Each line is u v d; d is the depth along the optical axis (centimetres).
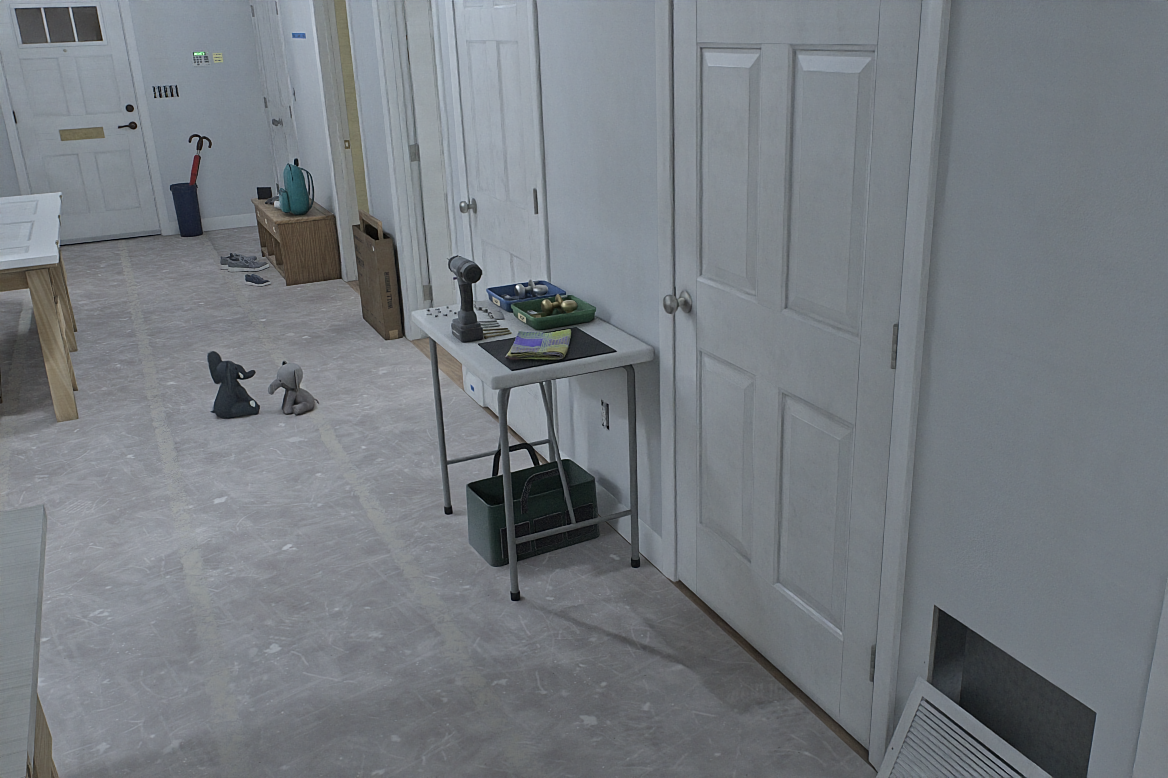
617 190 313.6
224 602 323.0
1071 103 163.3
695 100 264.1
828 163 220.7
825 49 215.2
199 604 322.5
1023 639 193.7
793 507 257.1
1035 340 178.3
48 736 203.8
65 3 820.3
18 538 205.2
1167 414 157.9
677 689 273.3
